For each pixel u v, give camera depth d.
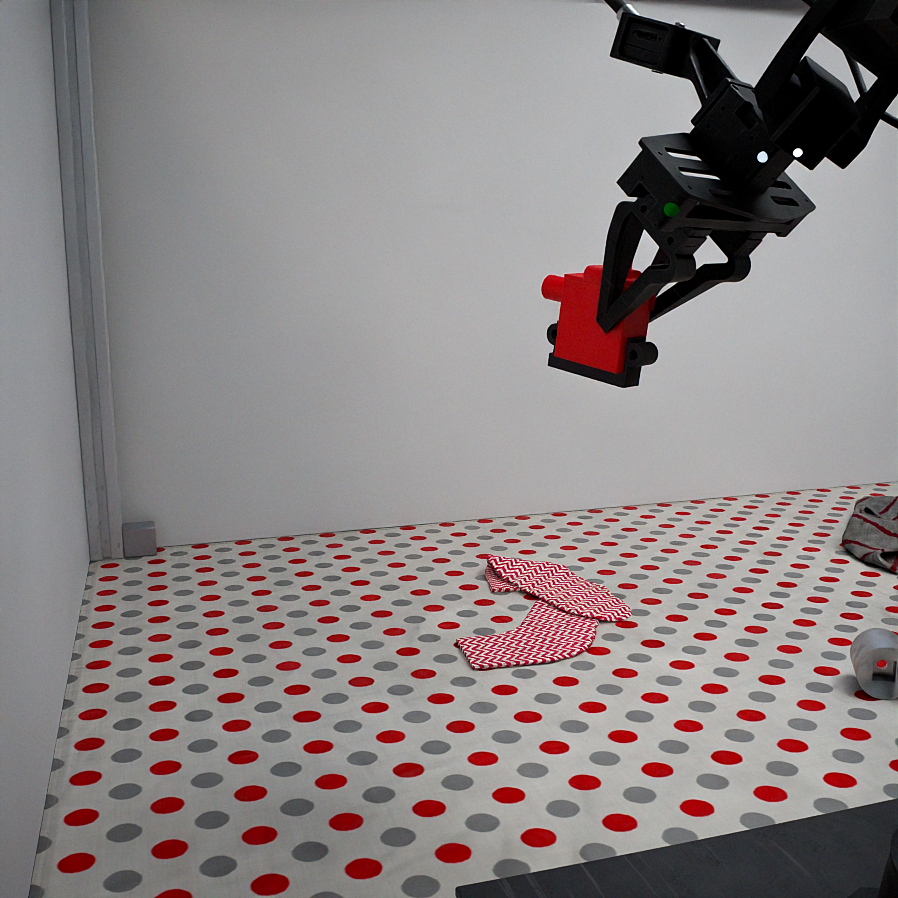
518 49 1.316
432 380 1.357
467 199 1.330
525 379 1.394
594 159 1.369
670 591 1.084
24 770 0.589
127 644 0.955
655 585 1.106
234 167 1.242
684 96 1.390
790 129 0.495
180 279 1.247
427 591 1.101
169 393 1.265
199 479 1.293
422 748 0.739
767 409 1.509
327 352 1.312
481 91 1.311
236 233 1.256
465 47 1.296
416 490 1.377
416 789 0.681
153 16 1.188
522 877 0.534
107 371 1.202
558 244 1.375
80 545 1.112
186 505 1.294
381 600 1.073
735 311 1.467
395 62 1.275
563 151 1.355
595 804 0.657
